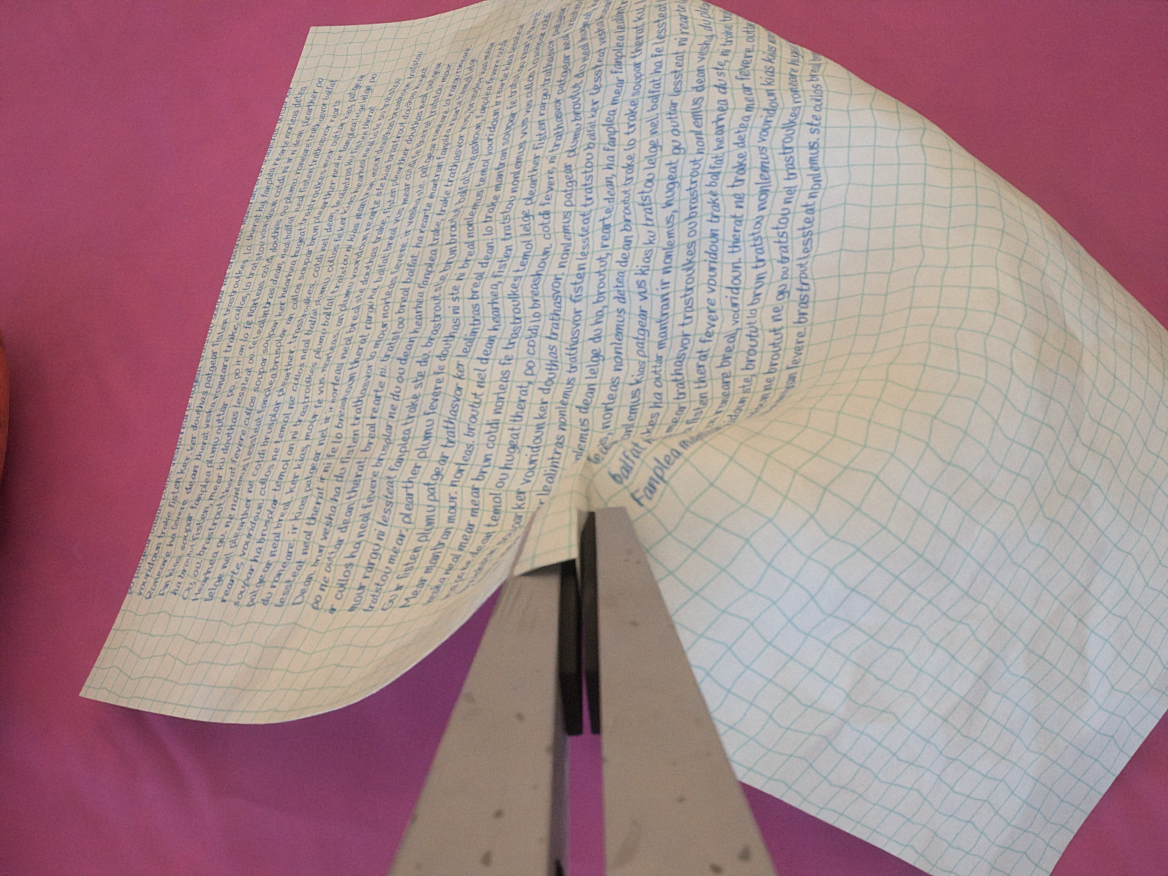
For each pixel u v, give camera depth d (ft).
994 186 0.514
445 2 0.856
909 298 0.488
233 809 0.625
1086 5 0.765
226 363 0.734
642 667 0.299
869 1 0.794
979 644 0.470
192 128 0.844
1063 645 0.497
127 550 0.704
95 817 0.635
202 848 0.619
